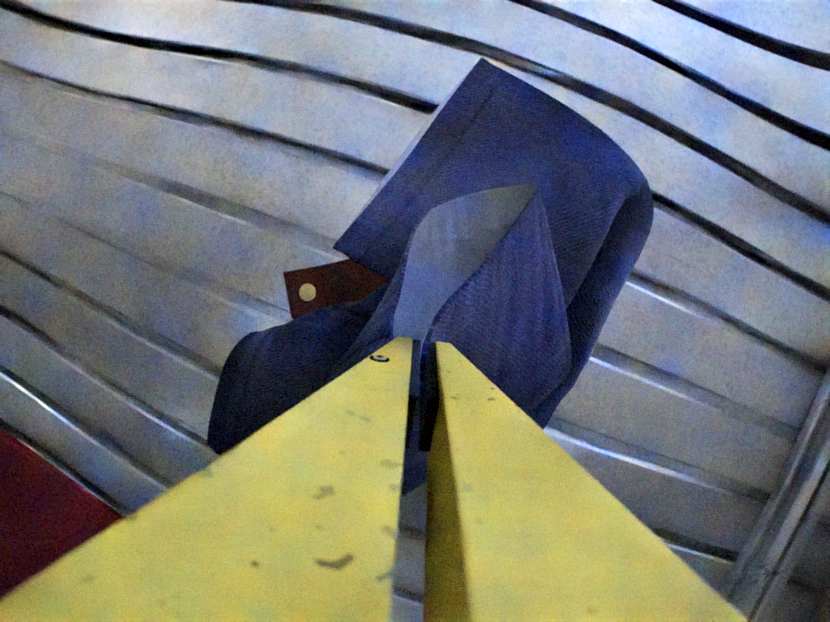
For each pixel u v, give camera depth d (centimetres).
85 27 27.0
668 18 22.9
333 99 25.1
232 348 26.2
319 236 26.7
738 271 23.2
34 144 28.8
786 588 23.4
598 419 24.4
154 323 26.7
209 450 26.7
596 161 21.9
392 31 24.7
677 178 23.4
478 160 24.0
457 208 19.5
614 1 23.2
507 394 19.3
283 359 23.8
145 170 26.4
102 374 28.6
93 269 27.1
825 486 21.1
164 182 27.6
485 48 24.5
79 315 27.4
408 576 25.8
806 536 21.3
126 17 26.4
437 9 24.3
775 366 23.1
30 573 28.7
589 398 24.4
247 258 25.9
